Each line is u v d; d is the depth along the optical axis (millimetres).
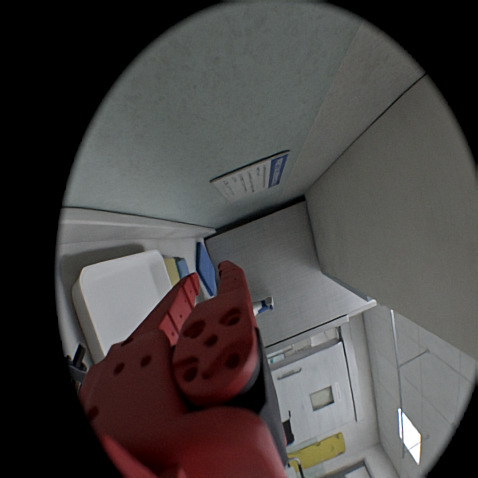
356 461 3872
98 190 207
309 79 181
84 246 276
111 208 270
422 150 254
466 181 196
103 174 184
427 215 279
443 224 252
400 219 345
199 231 717
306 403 3687
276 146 317
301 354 3716
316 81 187
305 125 279
